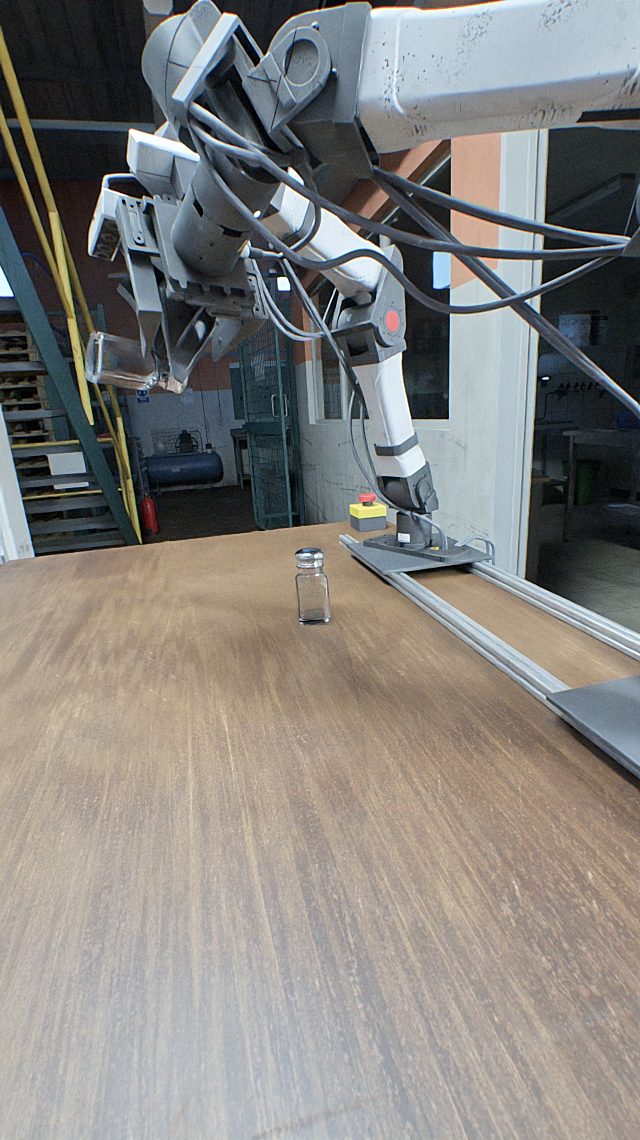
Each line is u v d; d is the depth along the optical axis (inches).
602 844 13.08
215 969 10.68
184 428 345.75
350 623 27.70
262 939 11.26
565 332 217.45
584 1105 8.18
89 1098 8.66
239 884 12.64
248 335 20.19
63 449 104.64
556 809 14.31
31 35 204.48
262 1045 9.31
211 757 17.49
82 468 164.07
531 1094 8.37
